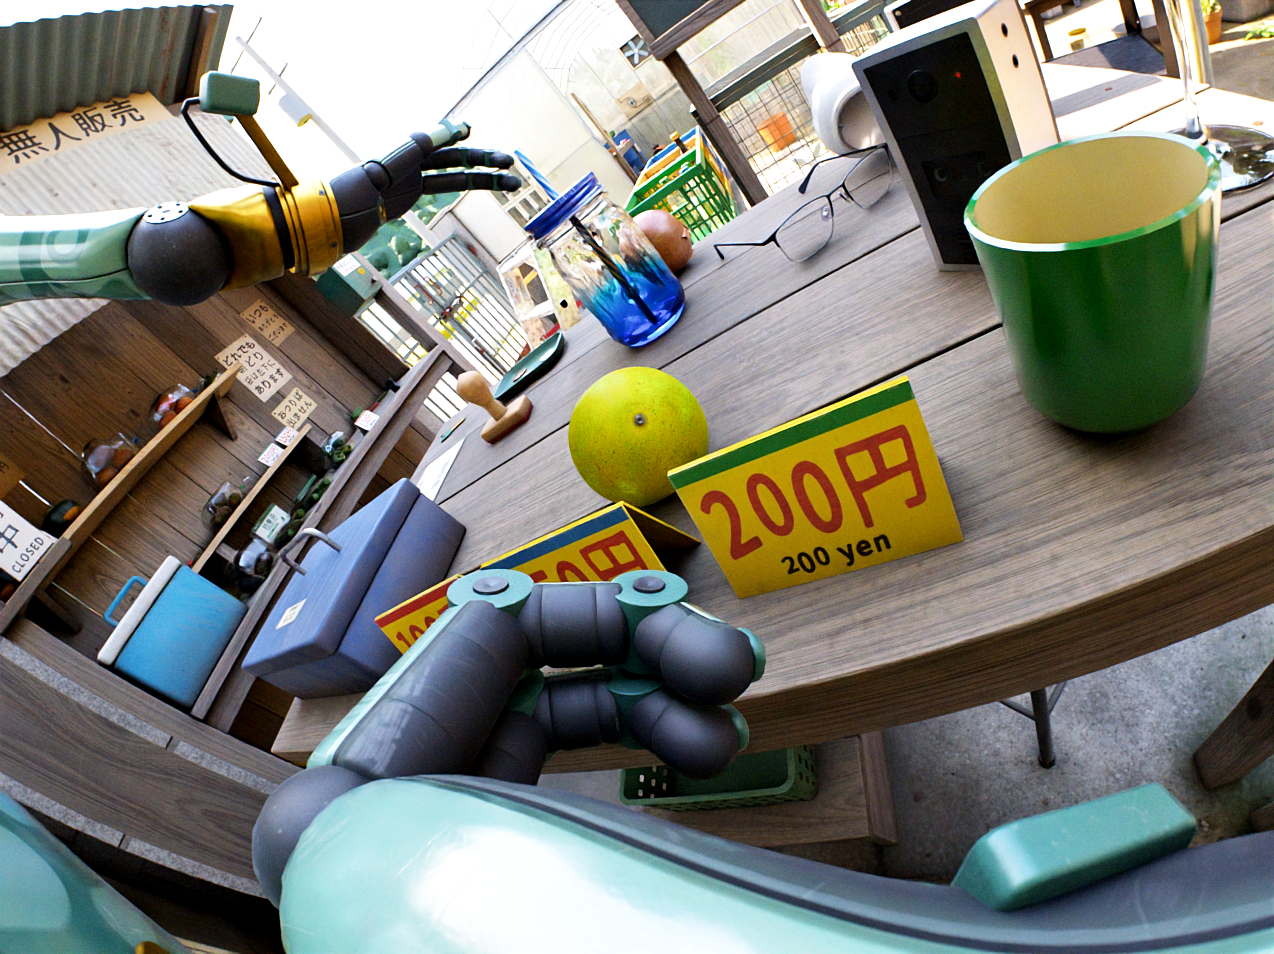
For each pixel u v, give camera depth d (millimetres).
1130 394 106
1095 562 114
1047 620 117
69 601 981
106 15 768
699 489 173
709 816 650
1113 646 179
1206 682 459
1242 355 108
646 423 219
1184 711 462
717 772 64
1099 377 108
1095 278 89
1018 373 139
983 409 170
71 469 1078
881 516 153
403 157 263
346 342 2084
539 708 72
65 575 991
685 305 433
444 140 284
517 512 373
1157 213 101
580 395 448
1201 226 71
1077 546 120
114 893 66
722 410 285
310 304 1949
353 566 319
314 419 1900
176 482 1357
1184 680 482
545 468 392
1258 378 101
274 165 201
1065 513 127
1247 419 99
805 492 159
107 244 174
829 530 162
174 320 1483
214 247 203
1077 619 116
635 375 231
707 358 339
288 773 980
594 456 227
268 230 216
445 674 53
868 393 138
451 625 62
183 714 845
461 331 3061
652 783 742
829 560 168
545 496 360
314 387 1947
